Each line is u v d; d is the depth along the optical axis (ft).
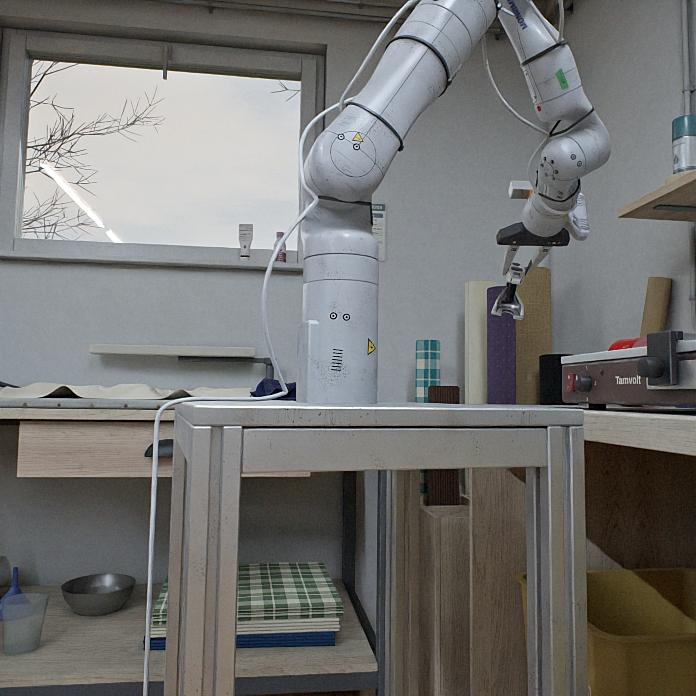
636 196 5.914
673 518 4.599
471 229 7.587
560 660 1.869
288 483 7.045
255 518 6.965
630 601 4.286
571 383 3.197
